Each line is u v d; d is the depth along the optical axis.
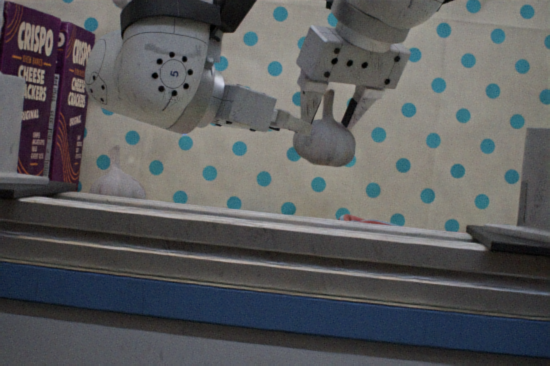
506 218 1.557
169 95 1.038
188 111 1.103
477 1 1.555
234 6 1.114
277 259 0.785
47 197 0.901
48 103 1.389
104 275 0.775
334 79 1.159
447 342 0.759
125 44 1.037
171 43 1.033
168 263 0.784
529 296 0.767
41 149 1.383
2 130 0.844
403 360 0.772
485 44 1.555
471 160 1.559
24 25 1.290
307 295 0.769
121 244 0.793
